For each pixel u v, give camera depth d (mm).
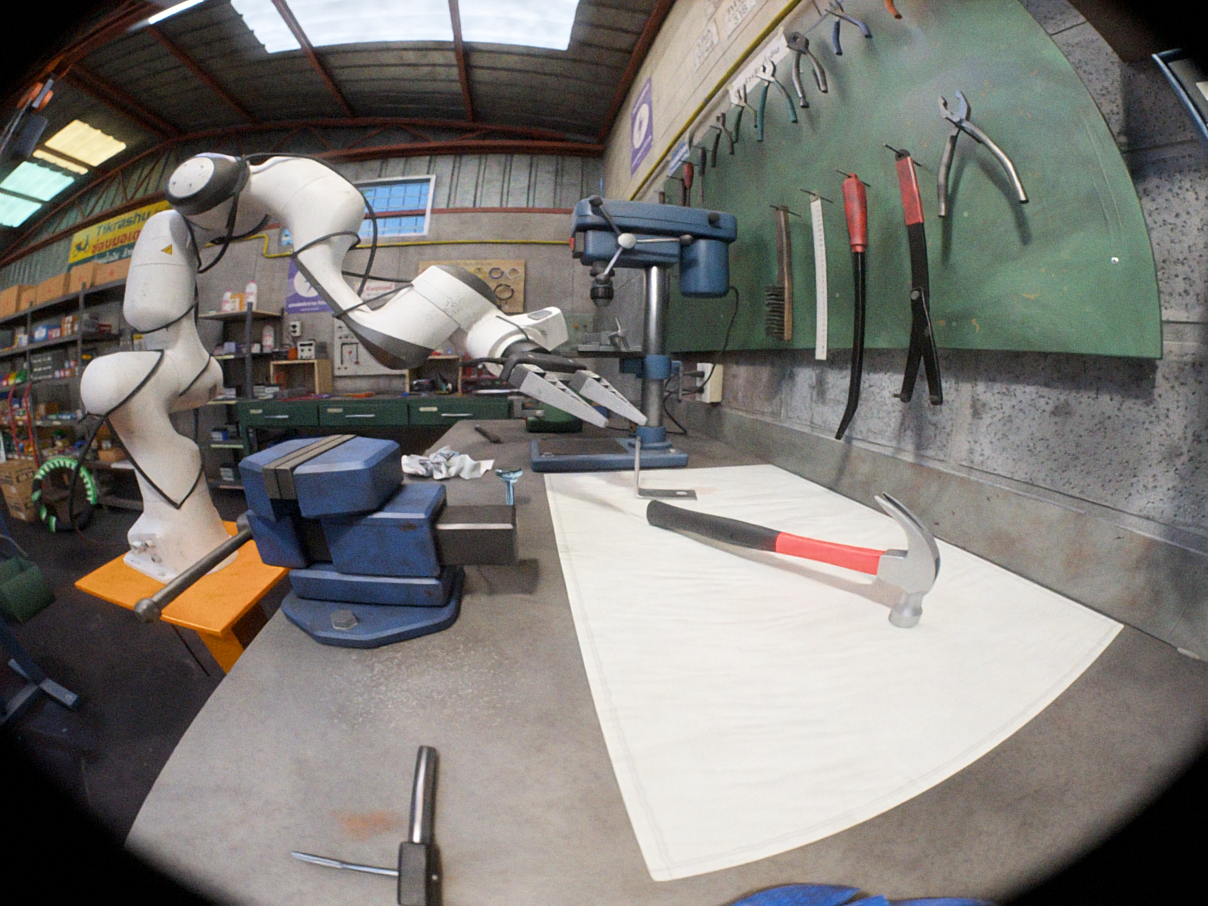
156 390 344
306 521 267
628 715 189
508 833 92
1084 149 146
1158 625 109
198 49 766
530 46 1473
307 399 2068
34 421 1225
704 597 333
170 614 282
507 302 2738
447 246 2606
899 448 503
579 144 2531
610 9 1117
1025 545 291
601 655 252
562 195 2725
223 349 2194
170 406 381
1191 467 125
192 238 347
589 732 174
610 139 2437
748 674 224
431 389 2610
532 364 474
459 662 234
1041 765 66
